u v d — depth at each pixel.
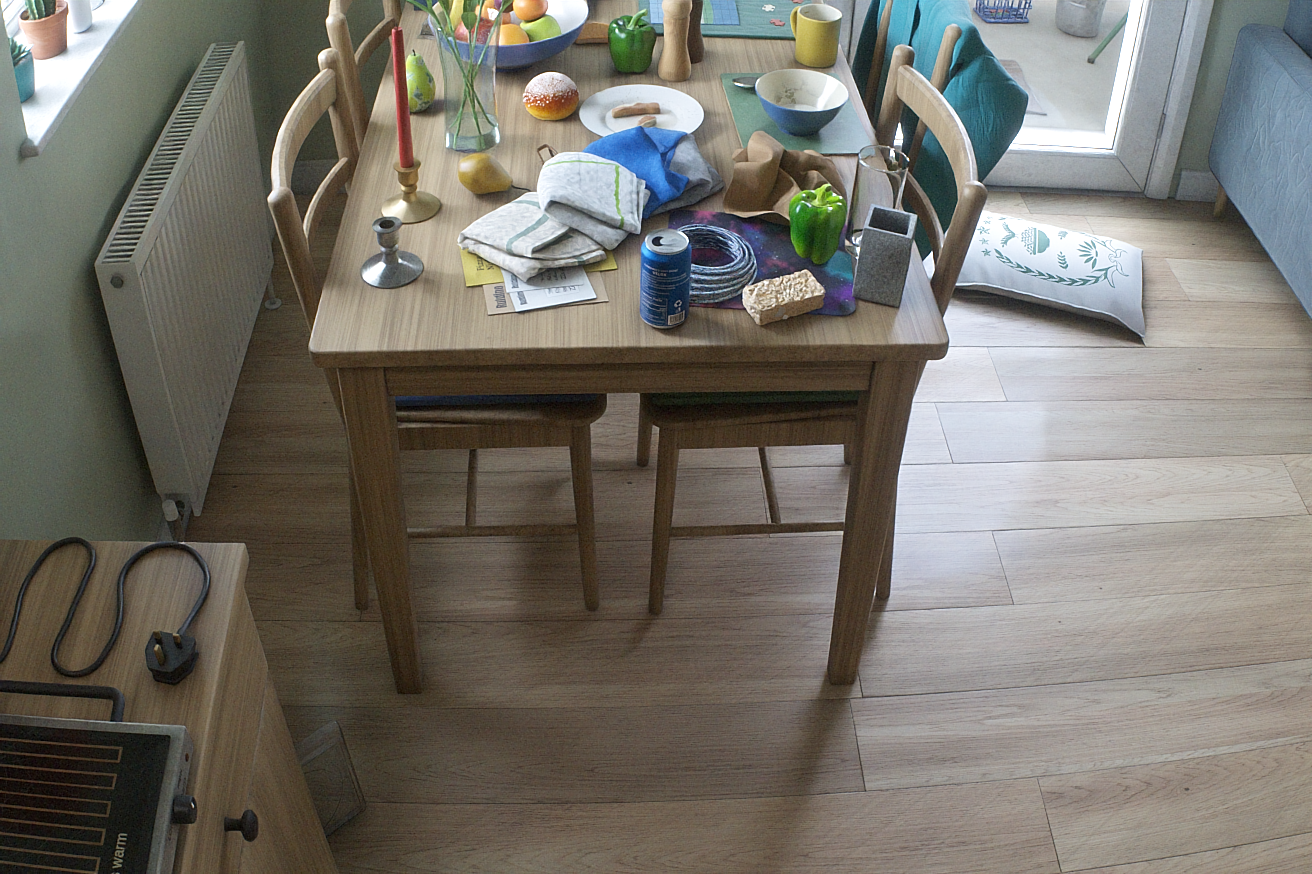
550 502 2.520
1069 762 2.095
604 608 2.326
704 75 2.264
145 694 1.137
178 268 2.108
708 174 1.938
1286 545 2.495
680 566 2.410
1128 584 2.408
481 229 1.789
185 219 2.146
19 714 1.102
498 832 1.964
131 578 1.245
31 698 1.118
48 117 1.680
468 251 1.801
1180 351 2.975
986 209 3.400
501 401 2.036
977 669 2.247
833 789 2.052
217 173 2.347
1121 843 1.969
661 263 1.628
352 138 2.111
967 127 2.241
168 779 1.020
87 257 1.914
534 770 2.057
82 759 1.019
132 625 1.199
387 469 1.822
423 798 2.002
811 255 1.809
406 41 2.347
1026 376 2.874
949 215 2.358
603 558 2.416
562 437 2.065
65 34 1.837
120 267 1.876
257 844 1.269
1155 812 2.013
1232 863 1.929
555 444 2.073
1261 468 2.671
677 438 2.069
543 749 2.090
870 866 1.942
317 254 3.123
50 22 1.787
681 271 1.644
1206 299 3.149
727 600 2.352
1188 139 3.404
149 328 1.956
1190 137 3.400
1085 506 2.566
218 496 2.486
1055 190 3.495
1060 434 2.729
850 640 2.137
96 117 1.922
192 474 2.191
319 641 2.231
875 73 2.680
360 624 2.267
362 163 2.001
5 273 1.591
